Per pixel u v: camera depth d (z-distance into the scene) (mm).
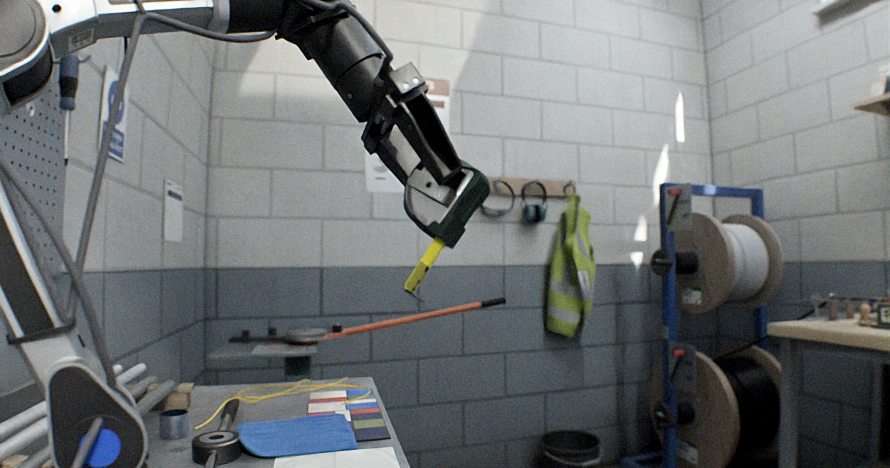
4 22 255
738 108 2782
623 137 2788
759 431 2173
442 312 2084
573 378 2595
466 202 440
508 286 2506
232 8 381
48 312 288
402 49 2397
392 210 2334
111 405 295
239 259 2103
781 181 2502
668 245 2252
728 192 2437
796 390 1702
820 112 2272
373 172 2312
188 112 1745
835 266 2199
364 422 776
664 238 2306
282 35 454
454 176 445
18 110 668
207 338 2039
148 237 1362
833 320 1751
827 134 2239
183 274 1733
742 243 2258
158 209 1449
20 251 278
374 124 484
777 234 2526
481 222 2480
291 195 2191
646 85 2864
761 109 2623
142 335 1305
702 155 2973
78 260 297
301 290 2181
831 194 2222
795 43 2393
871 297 2022
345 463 615
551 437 2487
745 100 2730
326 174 2246
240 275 2101
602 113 2753
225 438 616
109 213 1085
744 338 2725
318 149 2240
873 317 1664
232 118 2126
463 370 2401
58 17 293
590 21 2765
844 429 2107
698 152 2963
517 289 2521
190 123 1780
